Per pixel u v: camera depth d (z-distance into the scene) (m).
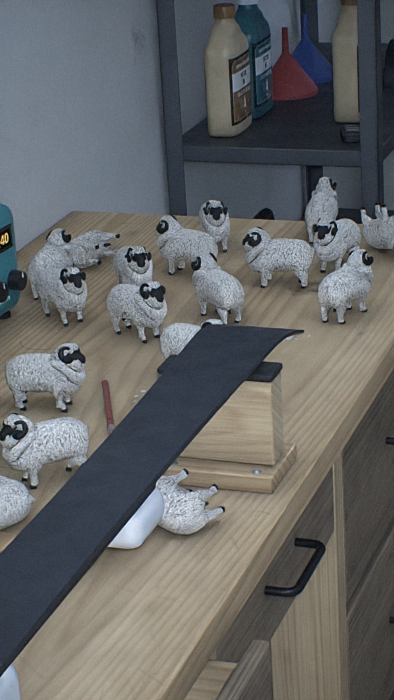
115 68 2.929
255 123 3.252
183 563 1.668
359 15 2.939
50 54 2.681
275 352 2.166
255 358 1.798
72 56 2.759
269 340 1.845
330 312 2.287
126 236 2.646
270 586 1.827
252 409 1.796
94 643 1.540
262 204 3.751
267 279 2.411
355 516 2.180
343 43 3.153
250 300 2.348
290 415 1.982
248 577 1.667
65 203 2.773
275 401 1.800
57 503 1.509
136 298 2.199
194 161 3.139
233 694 1.527
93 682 1.480
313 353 2.155
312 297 2.345
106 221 2.724
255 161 3.099
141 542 1.542
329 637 2.148
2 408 2.049
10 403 2.061
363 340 2.187
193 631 1.550
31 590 1.368
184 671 1.509
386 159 4.701
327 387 2.052
